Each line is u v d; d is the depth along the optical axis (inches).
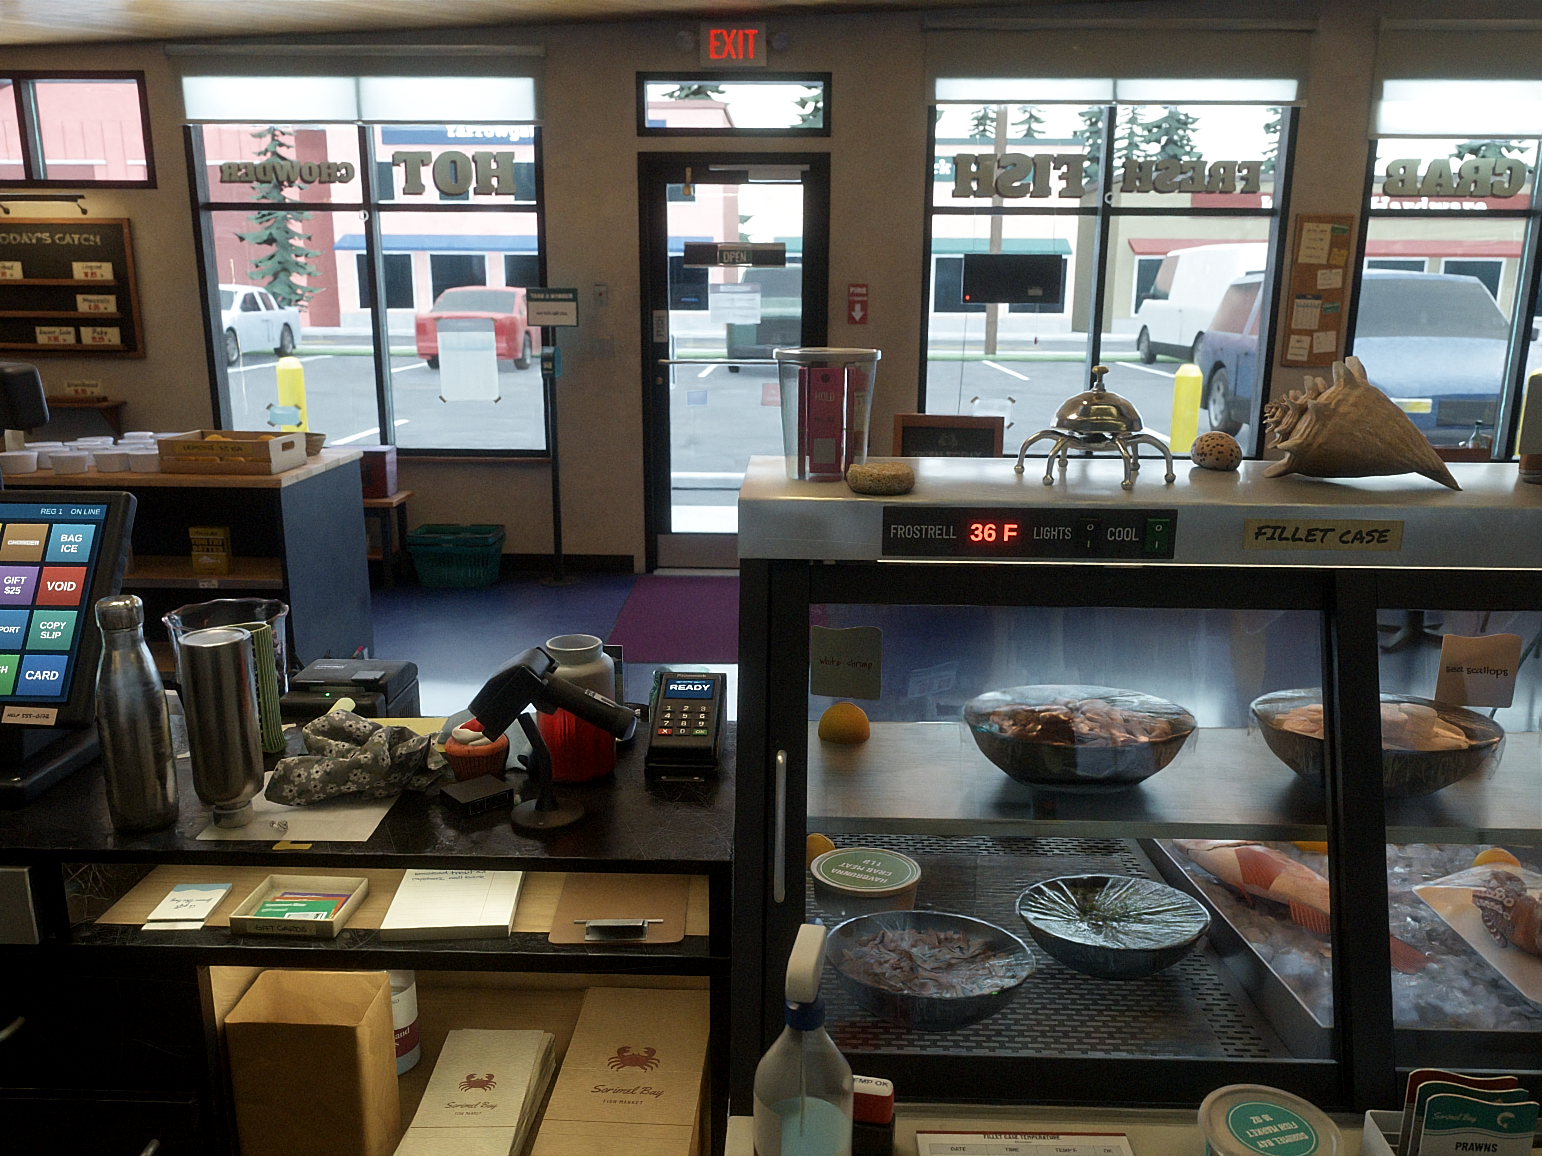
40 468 167.60
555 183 235.79
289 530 164.28
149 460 164.64
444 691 179.79
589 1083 61.98
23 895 50.88
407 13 215.43
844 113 231.26
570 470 249.42
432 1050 67.24
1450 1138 40.60
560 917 53.98
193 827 52.69
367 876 57.84
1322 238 233.96
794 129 231.98
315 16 215.38
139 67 232.68
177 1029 52.87
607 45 229.47
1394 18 224.67
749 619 49.08
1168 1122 47.31
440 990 72.94
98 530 57.15
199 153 238.32
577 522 252.04
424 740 55.69
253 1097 54.85
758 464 57.48
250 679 51.48
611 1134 58.28
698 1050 64.71
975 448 231.20
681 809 54.84
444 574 241.17
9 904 51.00
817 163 235.68
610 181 235.42
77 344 243.38
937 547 48.70
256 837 51.66
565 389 245.42
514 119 232.65
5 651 55.36
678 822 53.51
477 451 248.74
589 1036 65.85
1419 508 47.98
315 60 231.03
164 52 229.81
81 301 241.70
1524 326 237.24
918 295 239.07
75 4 201.26
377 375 245.60
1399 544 48.34
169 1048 53.11
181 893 55.56
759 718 48.62
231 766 51.24
